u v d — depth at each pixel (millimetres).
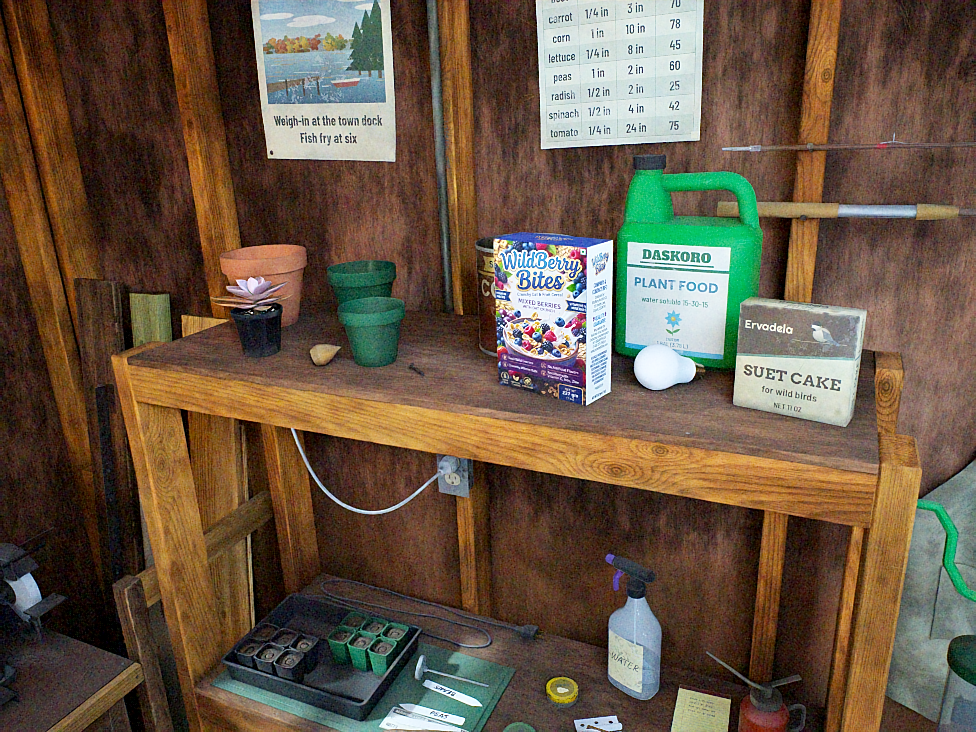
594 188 1340
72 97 1815
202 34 1563
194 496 1372
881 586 798
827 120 1077
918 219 1052
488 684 1391
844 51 1116
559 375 949
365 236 1579
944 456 1230
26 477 1965
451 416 968
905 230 1154
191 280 1835
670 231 1004
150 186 1797
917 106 1098
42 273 1871
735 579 1460
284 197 1638
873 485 769
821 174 1101
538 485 1588
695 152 1249
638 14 1217
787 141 1185
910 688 1329
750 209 979
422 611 1608
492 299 1109
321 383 1054
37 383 1965
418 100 1432
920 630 1278
